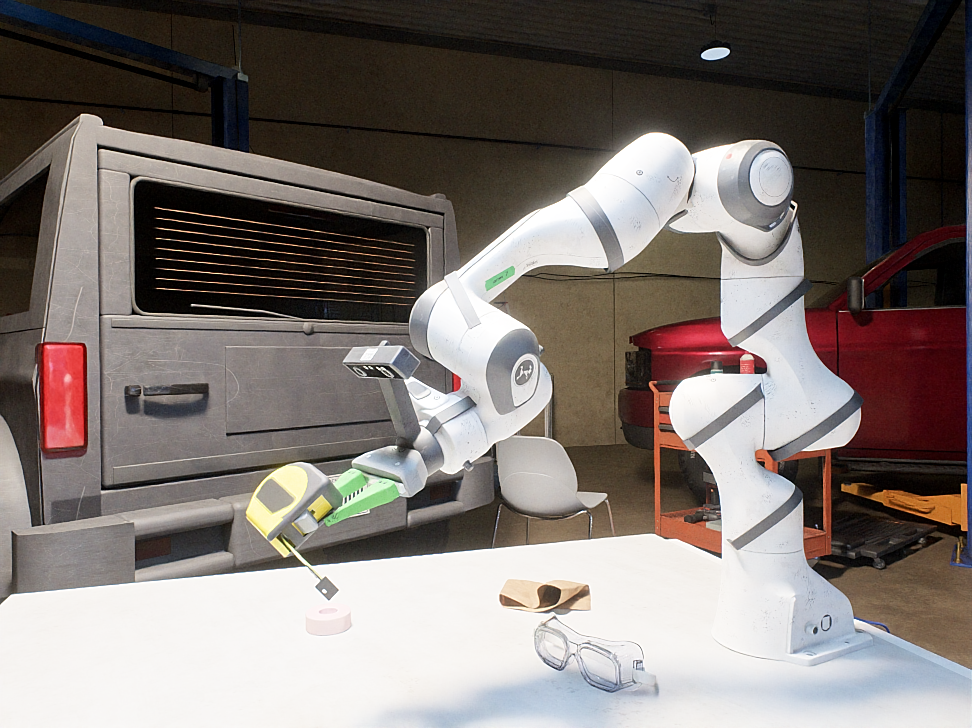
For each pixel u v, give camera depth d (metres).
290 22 7.777
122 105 7.364
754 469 0.953
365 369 0.790
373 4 7.635
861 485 4.996
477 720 0.778
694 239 9.436
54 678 0.890
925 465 4.493
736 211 0.852
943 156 10.744
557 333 8.845
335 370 2.444
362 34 8.013
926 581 3.477
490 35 8.458
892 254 4.718
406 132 8.187
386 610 1.121
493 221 8.588
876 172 6.818
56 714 0.799
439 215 2.821
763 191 0.829
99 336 1.917
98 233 1.913
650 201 0.830
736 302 0.949
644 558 1.399
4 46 7.044
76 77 7.235
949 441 4.485
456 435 0.798
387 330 2.615
